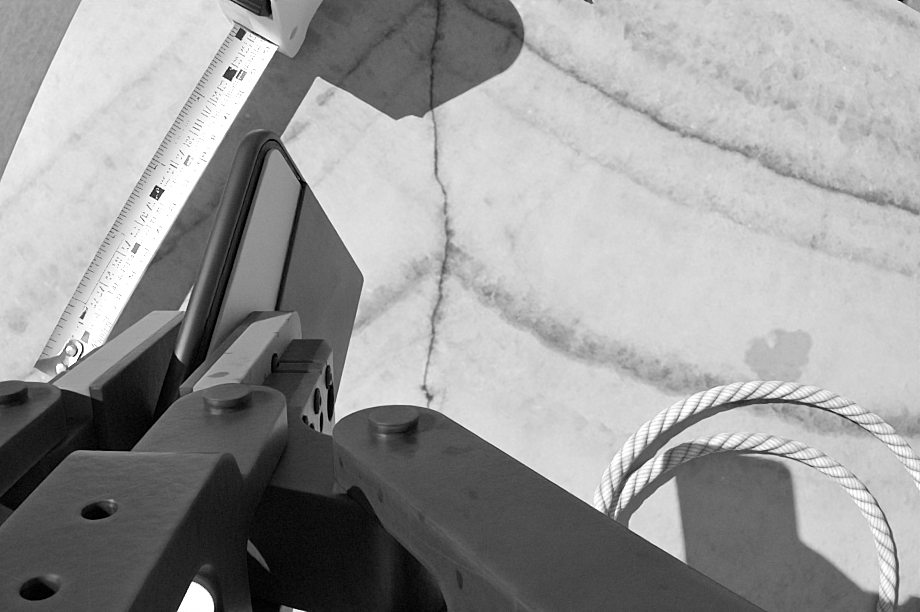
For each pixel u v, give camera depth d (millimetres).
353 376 287
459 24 292
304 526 71
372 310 288
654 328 295
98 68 283
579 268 293
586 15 295
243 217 112
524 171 293
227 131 286
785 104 300
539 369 292
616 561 51
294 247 128
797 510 297
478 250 291
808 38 301
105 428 86
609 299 294
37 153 281
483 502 59
